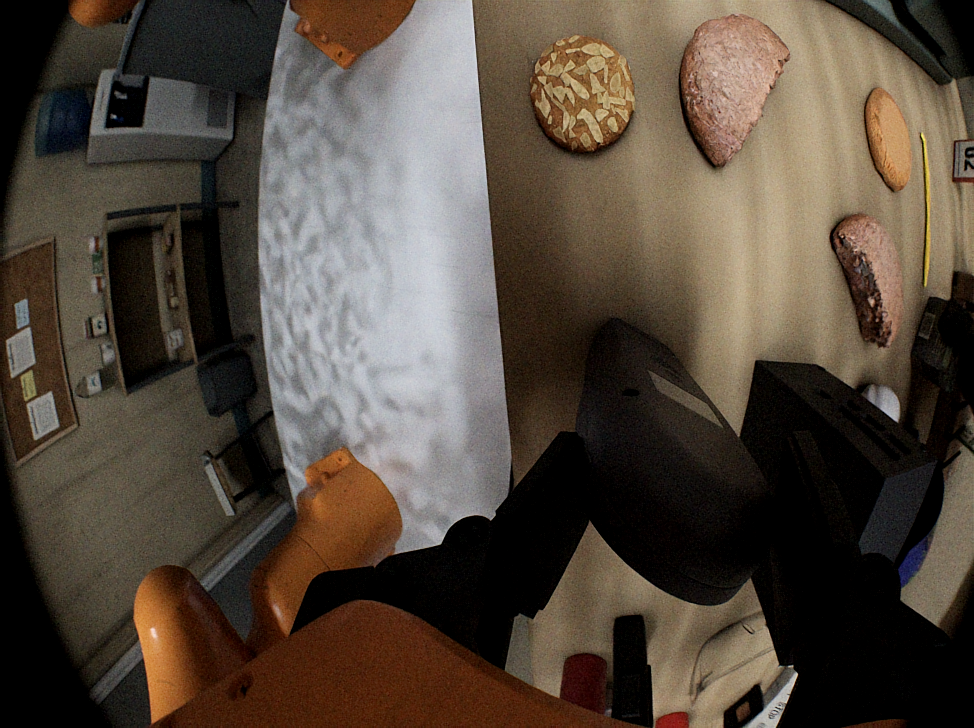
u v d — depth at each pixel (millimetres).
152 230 879
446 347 343
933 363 74
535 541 67
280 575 243
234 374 1327
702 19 125
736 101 109
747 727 212
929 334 83
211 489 1227
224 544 1162
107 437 574
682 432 70
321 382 412
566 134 155
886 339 98
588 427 90
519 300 196
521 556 65
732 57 103
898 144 74
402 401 375
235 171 1225
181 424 1088
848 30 76
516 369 207
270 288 409
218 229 1356
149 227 856
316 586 59
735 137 118
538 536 68
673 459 60
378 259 343
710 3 120
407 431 383
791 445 52
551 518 74
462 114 285
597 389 100
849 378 138
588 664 242
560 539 78
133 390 651
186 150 968
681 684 240
